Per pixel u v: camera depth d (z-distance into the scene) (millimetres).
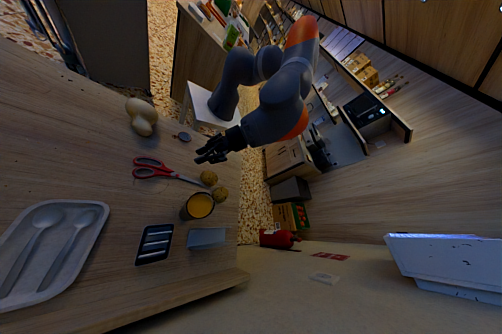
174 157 397
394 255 360
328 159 1675
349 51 2136
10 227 179
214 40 1037
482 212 847
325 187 1771
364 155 1506
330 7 2568
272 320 215
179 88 1384
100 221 237
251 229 1539
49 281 186
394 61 1556
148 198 311
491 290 249
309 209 1865
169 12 2180
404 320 212
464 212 898
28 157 218
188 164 420
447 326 198
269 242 1057
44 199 213
